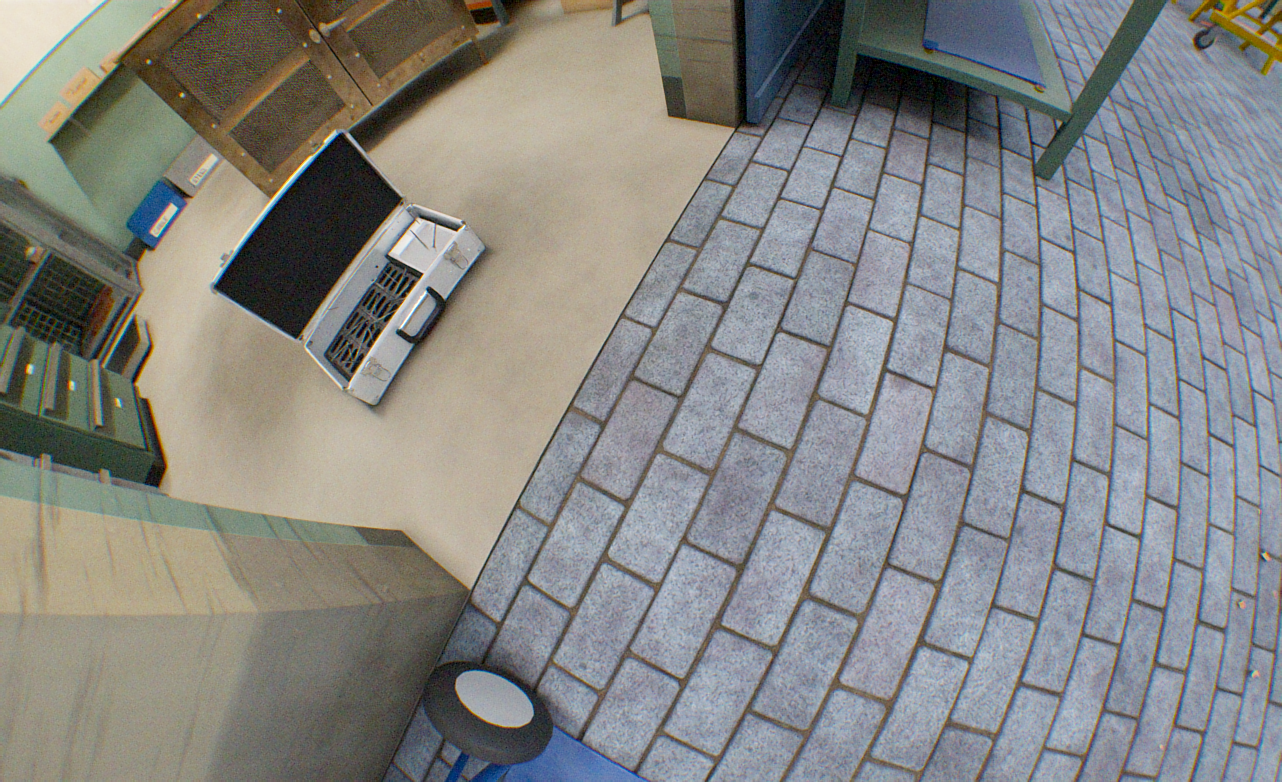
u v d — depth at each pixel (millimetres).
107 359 1288
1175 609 386
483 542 647
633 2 1469
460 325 844
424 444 740
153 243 1657
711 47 790
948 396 636
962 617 490
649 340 767
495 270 892
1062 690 398
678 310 778
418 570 567
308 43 858
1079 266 687
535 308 829
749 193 878
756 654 526
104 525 174
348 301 856
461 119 1232
